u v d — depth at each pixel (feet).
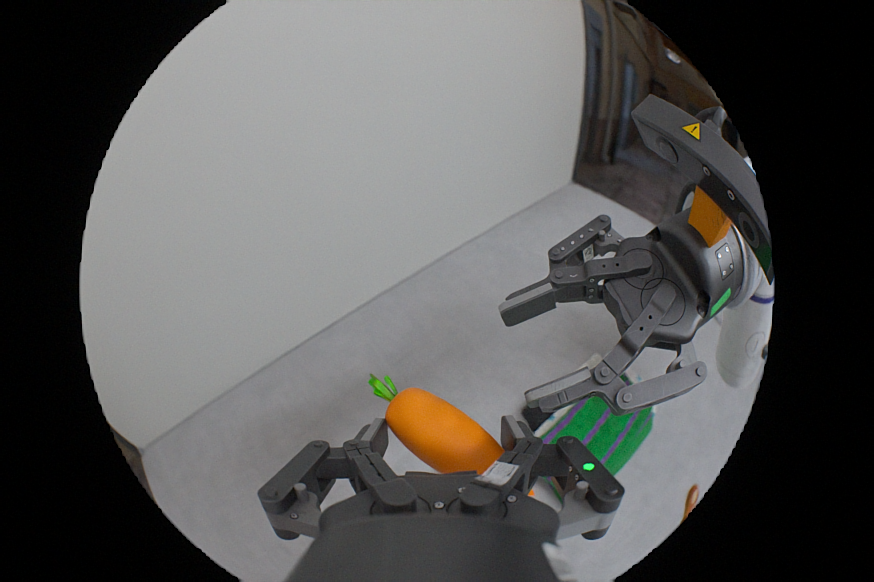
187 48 0.367
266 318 1.492
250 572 0.529
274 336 1.598
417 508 0.232
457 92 1.487
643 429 1.002
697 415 1.002
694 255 0.305
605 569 0.495
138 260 0.737
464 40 1.239
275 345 1.638
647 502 0.747
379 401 1.475
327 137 1.179
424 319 1.886
